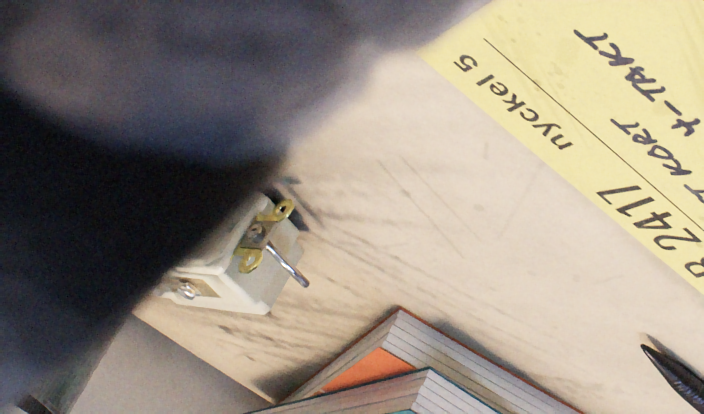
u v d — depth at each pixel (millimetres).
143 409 585
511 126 293
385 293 415
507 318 390
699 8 231
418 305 412
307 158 355
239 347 550
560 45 259
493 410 411
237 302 370
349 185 358
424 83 295
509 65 272
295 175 368
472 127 303
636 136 275
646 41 246
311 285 440
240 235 365
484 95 286
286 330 497
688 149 270
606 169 291
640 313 349
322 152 348
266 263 374
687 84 252
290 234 384
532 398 427
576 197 310
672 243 306
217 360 588
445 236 359
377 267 399
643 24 242
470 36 269
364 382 447
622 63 255
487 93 285
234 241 362
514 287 368
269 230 360
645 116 267
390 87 303
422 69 290
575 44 256
